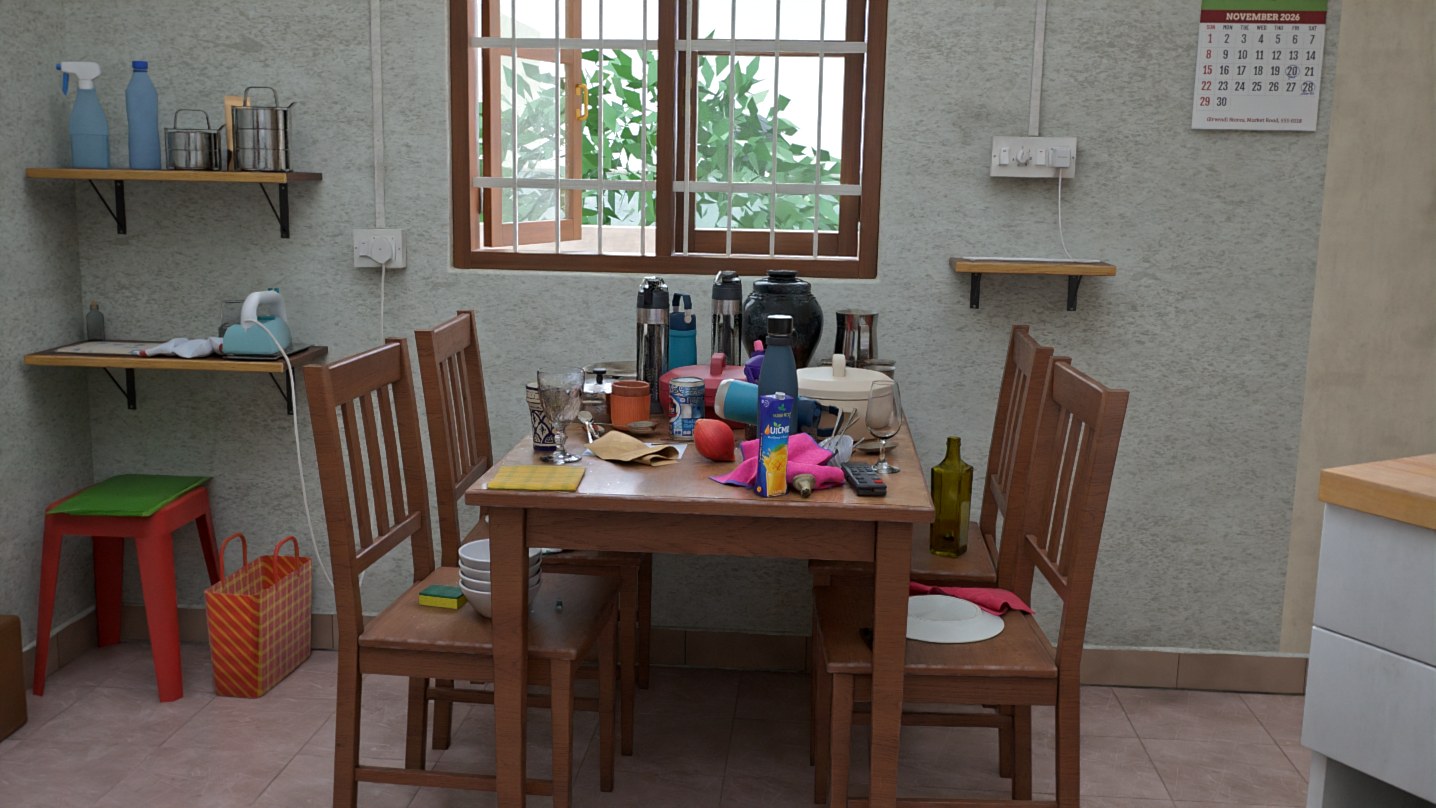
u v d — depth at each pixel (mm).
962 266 3106
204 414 3488
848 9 3282
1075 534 2285
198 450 3506
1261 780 2907
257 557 3545
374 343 3420
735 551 2219
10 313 3153
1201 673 3398
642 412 2673
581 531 2233
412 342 3412
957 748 3038
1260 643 3380
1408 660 1554
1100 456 2235
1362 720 1611
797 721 3171
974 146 3221
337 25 3287
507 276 3364
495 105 3429
